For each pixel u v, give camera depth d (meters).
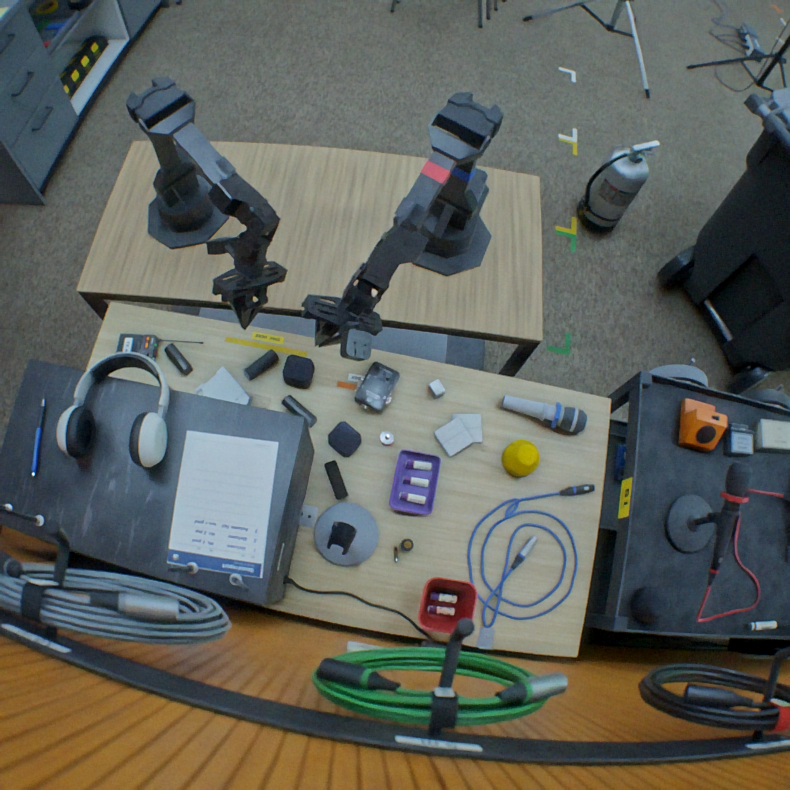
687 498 1.101
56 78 1.969
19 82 1.737
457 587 1.074
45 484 0.867
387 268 0.959
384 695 0.378
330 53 2.542
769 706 0.375
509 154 2.392
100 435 0.897
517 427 1.205
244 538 0.863
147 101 0.895
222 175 0.916
